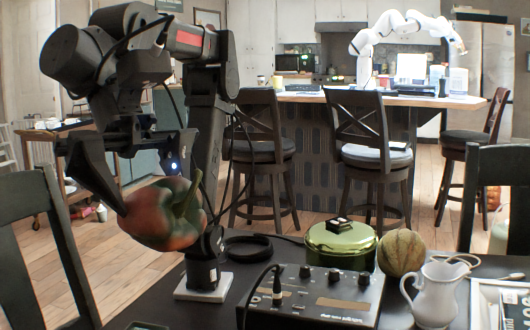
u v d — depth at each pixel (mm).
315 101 2732
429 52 5783
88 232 2949
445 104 2449
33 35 3514
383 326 630
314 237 790
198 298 717
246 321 618
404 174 2352
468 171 950
